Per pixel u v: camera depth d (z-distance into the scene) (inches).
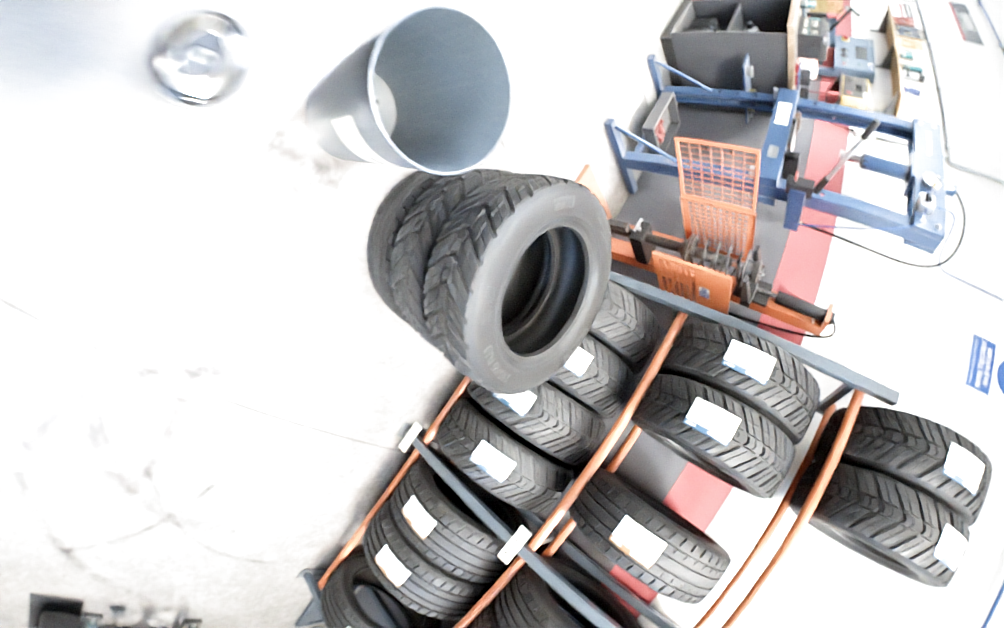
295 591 62.50
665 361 46.49
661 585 30.31
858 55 51.25
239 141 6.89
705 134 79.58
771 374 32.89
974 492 12.76
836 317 46.42
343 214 43.18
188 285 33.80
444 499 51.25
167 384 35.24
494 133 29.63
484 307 30.65
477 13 42.11
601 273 42.17
